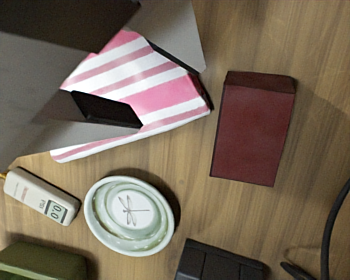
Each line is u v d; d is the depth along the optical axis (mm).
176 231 355
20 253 388
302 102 273
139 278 396
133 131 126
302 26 251
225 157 252
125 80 288
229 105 235
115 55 281
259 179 253
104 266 401
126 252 353
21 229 410
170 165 325
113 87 294
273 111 229
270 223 324
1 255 380
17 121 60
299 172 297
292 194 307
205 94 289
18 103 56
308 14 247
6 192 365
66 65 55
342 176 289
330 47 252
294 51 259
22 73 51
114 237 359
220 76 280
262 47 263
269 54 264
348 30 245
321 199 302
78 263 385
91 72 292
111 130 113
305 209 310
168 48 92
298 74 265
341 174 289
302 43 255
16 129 62
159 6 75
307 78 264
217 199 328
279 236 328
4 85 51
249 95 229
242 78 251
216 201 329
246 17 257
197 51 103
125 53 280
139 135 303
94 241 389
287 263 324
